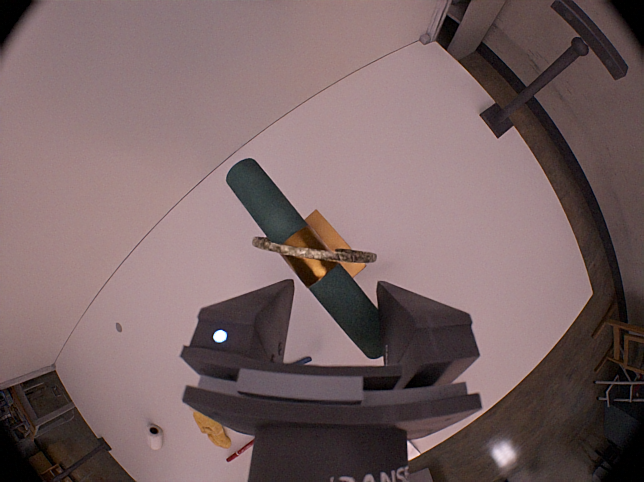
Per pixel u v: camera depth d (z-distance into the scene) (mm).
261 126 417
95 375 459
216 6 159
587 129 750
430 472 1057
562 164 1058
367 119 417
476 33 884
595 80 508
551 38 589
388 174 411
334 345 408
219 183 435
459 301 392
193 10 148
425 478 974
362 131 417
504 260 387
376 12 281
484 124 397
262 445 64
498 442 1021
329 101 424
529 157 386
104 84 148
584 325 997
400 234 406
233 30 201
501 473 986
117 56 135
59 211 210
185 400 62
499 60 1030
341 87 423
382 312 154
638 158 464
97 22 88
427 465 1064
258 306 104
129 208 340
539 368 1028
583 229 1029
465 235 396
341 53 348
